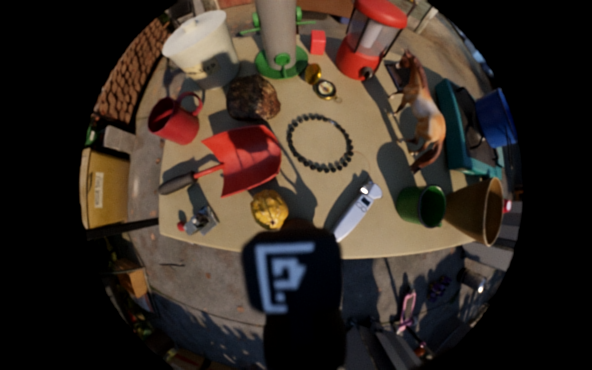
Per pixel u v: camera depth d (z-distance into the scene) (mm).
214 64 235
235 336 973
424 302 1032
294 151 316
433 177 324
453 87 258
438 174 325
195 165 309
